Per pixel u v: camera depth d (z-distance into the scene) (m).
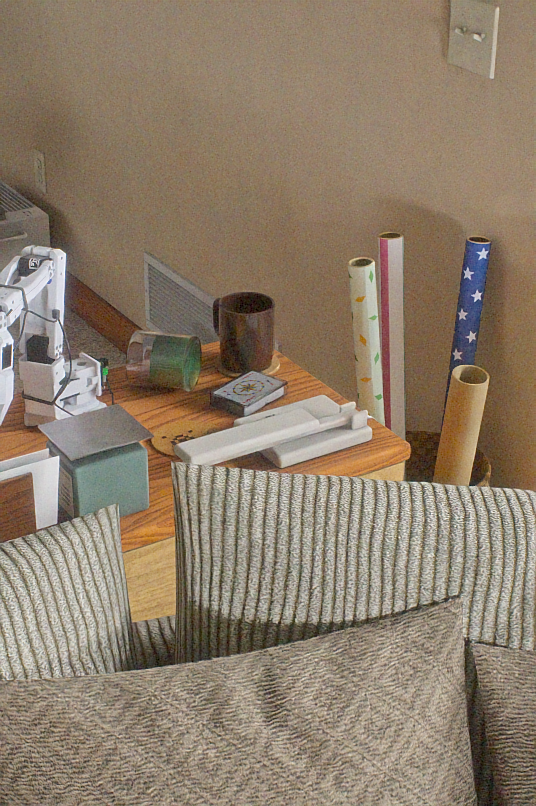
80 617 1.440
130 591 1.819
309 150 2.871
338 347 2.958
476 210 2.476
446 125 2.489
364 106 2.678
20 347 1.936
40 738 1.353
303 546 1.462
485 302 2.516
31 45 3.902
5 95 4.144
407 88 2.556
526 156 2.335
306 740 1.362
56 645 1.418
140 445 1.794
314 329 3.021
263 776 1.342
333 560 1.457
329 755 1.356
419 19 2.481
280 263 3.073
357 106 2.697
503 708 1.409
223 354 2.150
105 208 3.754
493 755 1.412
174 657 1.578
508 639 1.441
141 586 1.825
